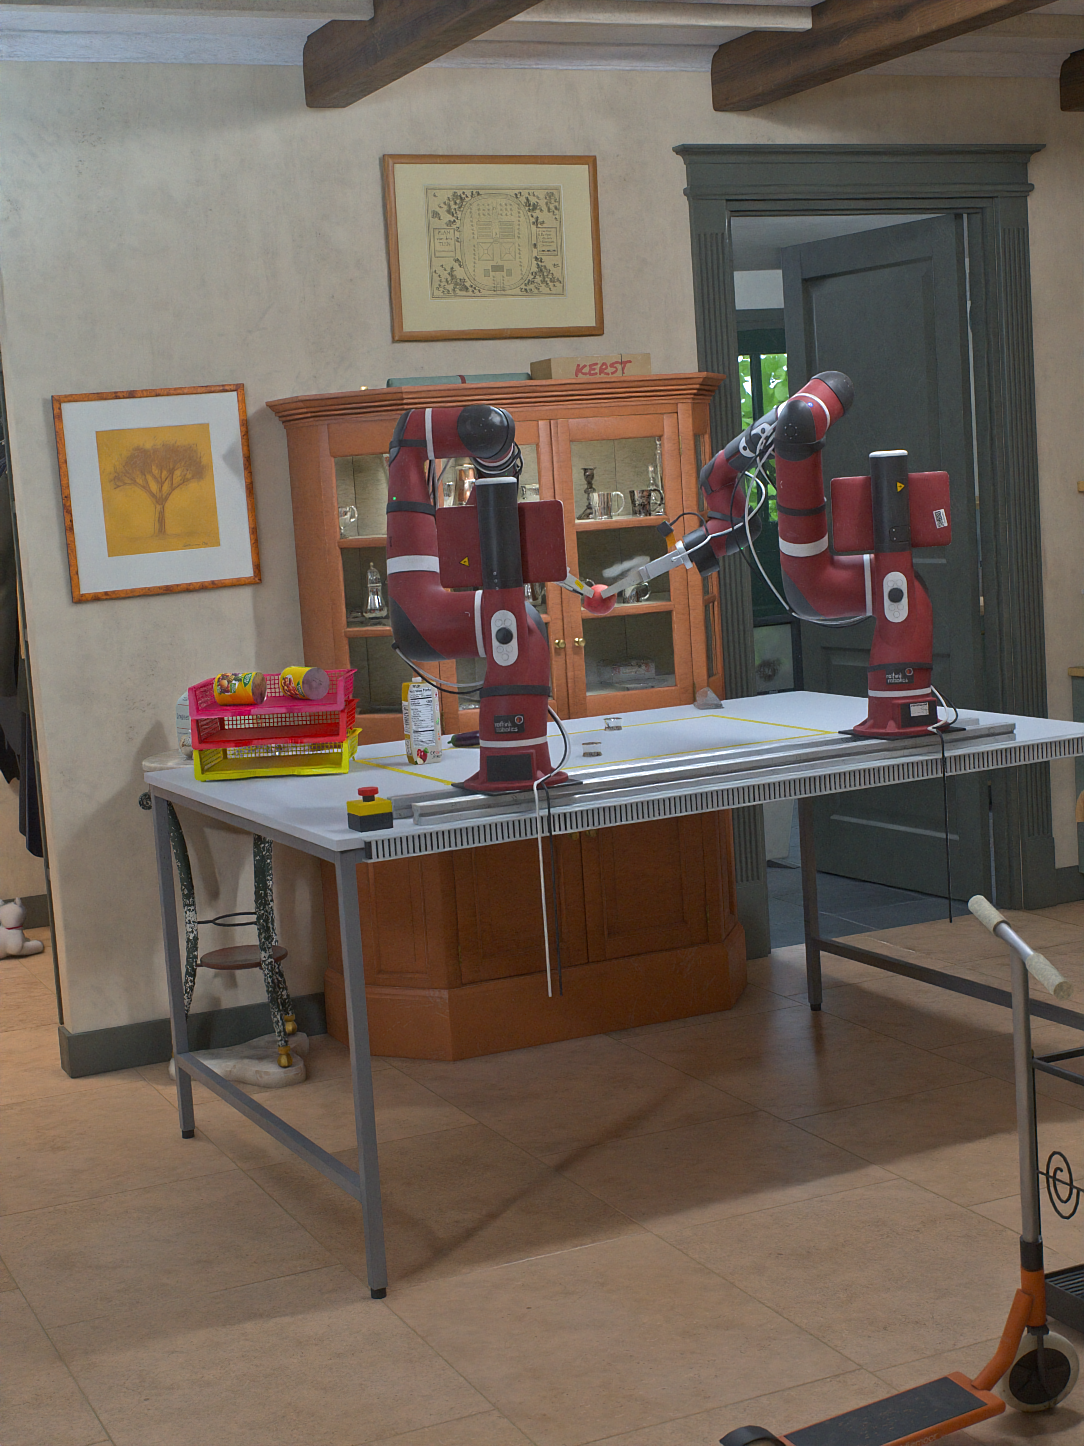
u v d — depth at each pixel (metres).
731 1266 4.218
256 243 5.956
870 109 6.740
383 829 4.131
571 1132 5.132
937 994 6.186
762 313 12.639
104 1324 4.135
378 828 4.125
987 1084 5.294
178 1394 3.792
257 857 5.675
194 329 5.903
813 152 6.609
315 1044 6.091
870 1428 3.295
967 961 6.553
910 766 4.591
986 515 7.104
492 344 6.272
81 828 5.879
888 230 7.321
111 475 5.819
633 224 6.430
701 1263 4.245
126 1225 4.687
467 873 5.812
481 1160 4.968
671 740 5.156
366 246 6.089
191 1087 5.281
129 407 5.819
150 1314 4.170
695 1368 3.757
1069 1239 4.241
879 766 4.554
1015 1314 3.423
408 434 4.365
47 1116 5.556
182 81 5.837
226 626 6.005
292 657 6.091
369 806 4.113
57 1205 4.850
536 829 4.206
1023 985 3.264
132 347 5.836
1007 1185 4.570
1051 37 6.349
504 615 4.234
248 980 6.111
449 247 6.174
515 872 5.876
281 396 6.020
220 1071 5.785
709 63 6.481
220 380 5.944
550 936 5.939
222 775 4.948
